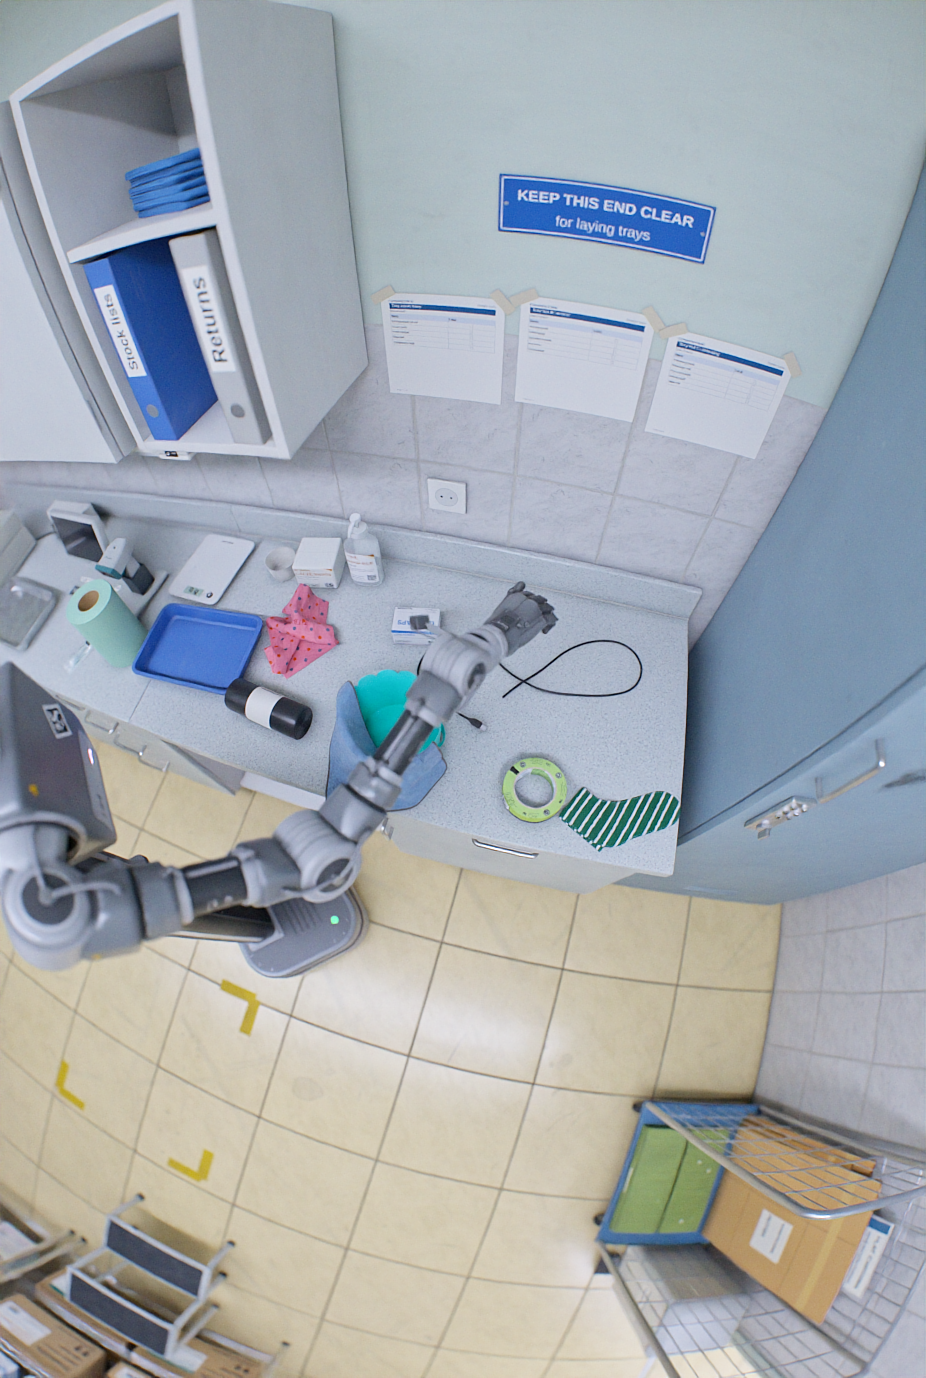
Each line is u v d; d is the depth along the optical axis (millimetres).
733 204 461
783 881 1147
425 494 1087
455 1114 1213
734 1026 1321
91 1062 1185
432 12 316
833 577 614
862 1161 544
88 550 1109
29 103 228
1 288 419
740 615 969
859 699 505
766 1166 796
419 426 937
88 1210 789
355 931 1367
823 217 422
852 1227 406
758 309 575
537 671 1081
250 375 588
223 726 1014
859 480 558
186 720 1020
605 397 785
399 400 896
